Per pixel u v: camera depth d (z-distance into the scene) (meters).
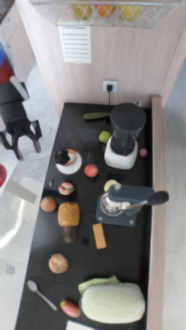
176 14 0.622
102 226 0.881
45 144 2.112
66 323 0.717
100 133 1.090
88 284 0.721
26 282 0.787
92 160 1.023
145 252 0.823
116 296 0.638
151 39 0.726
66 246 0.849
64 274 0.798
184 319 1.383
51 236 0.870
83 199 0.938
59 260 0.796
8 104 0.462
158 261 0.693
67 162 0.916
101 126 1.110
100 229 0.862
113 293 0.650
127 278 0.781
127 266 0.802
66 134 1.098
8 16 1.879
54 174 0.999
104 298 0.636
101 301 0.630
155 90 1.004
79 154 1.021
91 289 0.680
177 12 0.616
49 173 1.003
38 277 0.795
